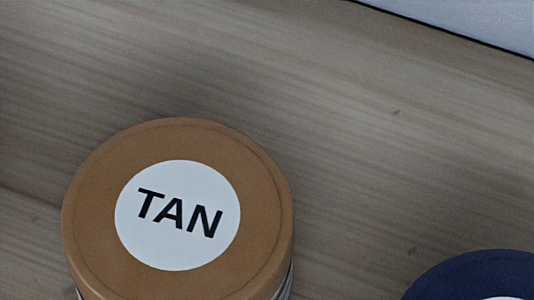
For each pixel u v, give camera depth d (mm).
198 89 494
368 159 481
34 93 494
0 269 463
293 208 426
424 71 497
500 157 481
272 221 423
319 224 470
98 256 418
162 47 502
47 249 467
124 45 502
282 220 423
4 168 480
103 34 505
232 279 414
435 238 467
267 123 488
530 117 488
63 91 494
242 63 499
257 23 506
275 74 497
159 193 427
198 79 496
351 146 483
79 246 419
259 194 427
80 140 485
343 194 475
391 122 487
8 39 504
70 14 509
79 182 430
